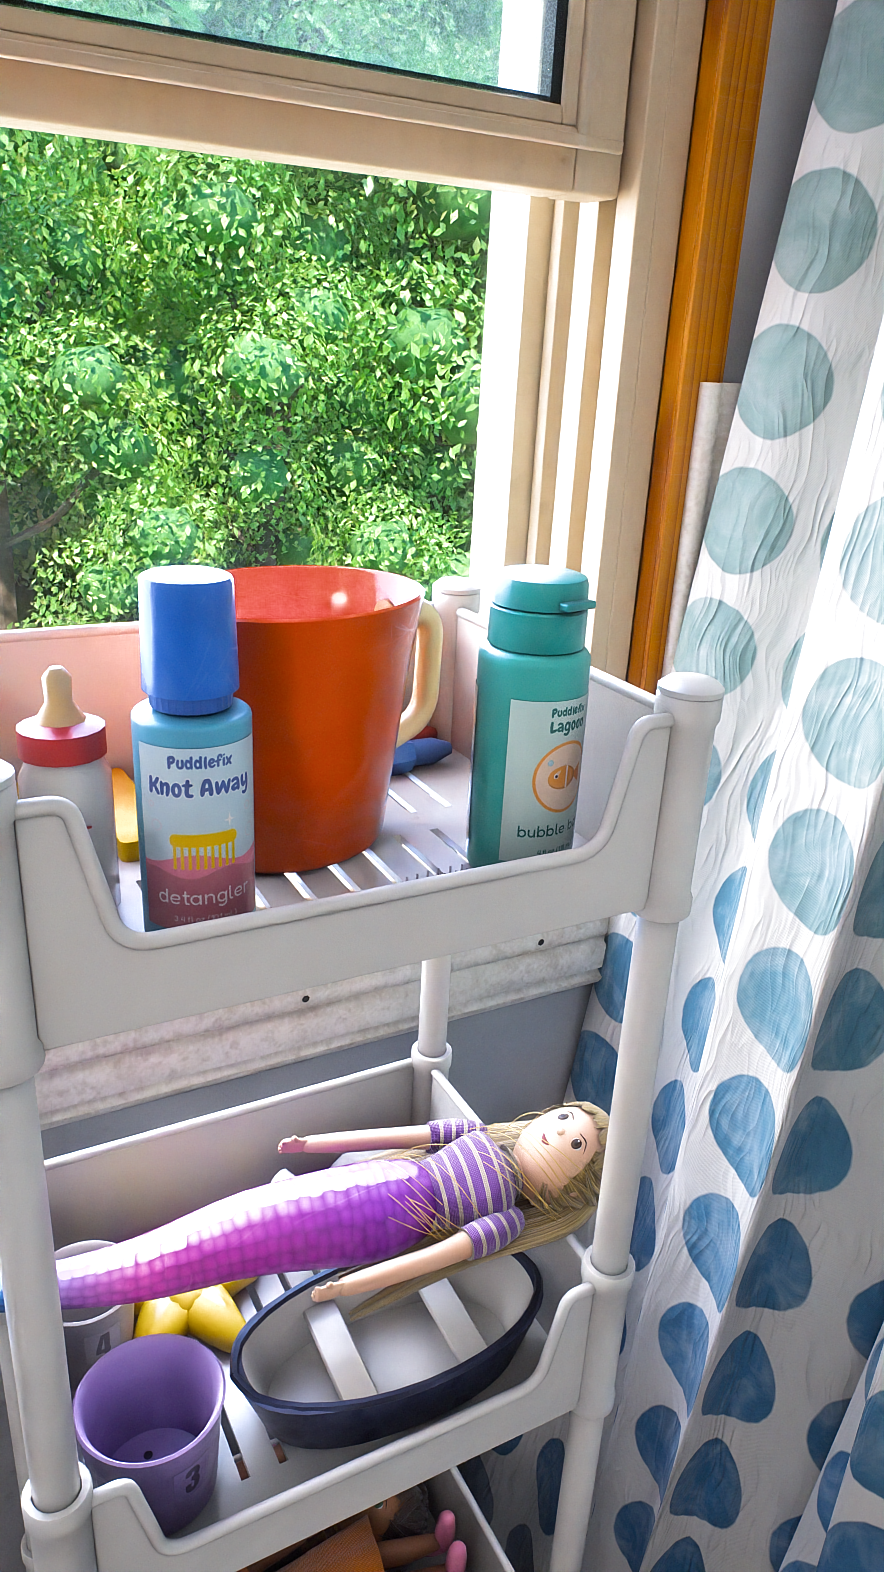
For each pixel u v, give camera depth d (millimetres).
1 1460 653
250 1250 458
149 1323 503
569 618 364
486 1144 504
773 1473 592
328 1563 605
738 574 618
